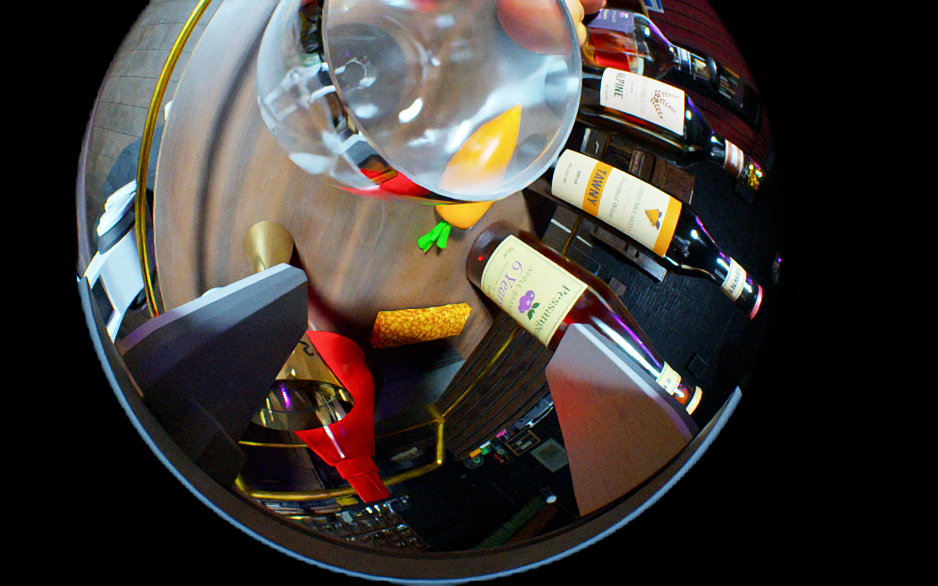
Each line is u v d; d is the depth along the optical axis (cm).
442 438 35.2
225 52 7.7
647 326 215.8
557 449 236.0
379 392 26.0
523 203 28.0
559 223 211.5
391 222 19.8
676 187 192.7
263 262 11.9
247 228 13.6
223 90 9.0
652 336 203.4
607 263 295.3
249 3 6.6
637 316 234.4
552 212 33.0
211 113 9.1
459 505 291.3
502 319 163.3
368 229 18.9
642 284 241.3
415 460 452.1
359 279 20.4
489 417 143.6
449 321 27.4
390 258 21.2
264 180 13.2
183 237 10.4
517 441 298.2
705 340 117.7
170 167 8.3
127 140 25.9
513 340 152.2
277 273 5.4
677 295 187.3
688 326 155.3
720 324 100.3
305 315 6.2
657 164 203.8
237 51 8.2
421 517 245.5
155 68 23.8
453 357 32.2
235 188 12.1
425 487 366.8
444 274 25.7
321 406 8.0
